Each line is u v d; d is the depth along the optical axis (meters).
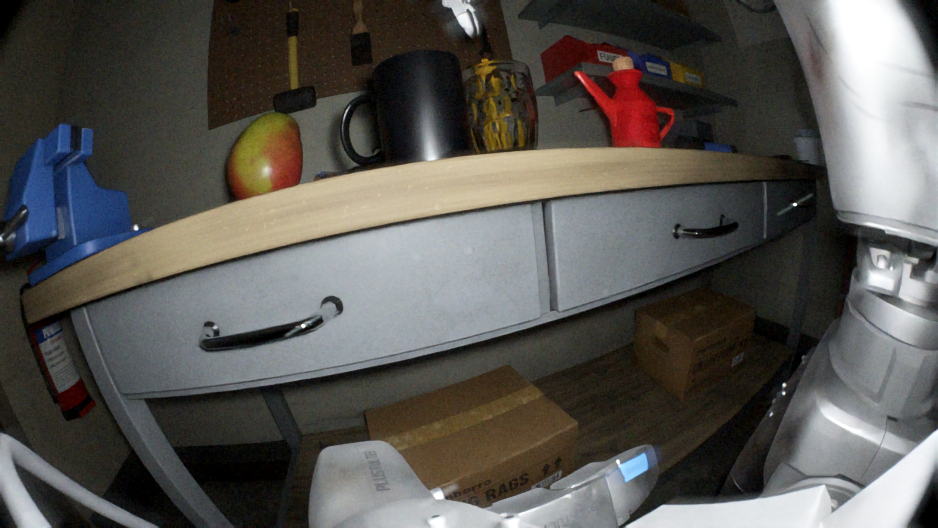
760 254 0.986
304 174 0.725
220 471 0.801
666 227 0.340
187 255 0.170
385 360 0.297
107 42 0.382
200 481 0.778
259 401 0.803
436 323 0.288
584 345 1.055
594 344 1.068
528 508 0.075
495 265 0.291
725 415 0.572
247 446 0.816
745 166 0.297
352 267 0.259
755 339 0.812
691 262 0.367
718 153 0.276
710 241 0.373
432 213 0.212
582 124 0.886
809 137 0.474
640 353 0.873
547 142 0.870
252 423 0.808
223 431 0.785
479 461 0.482
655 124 0.377
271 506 0.738
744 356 0.715
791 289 0.835
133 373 0.211
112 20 0.355
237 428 0.797
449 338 0.294
